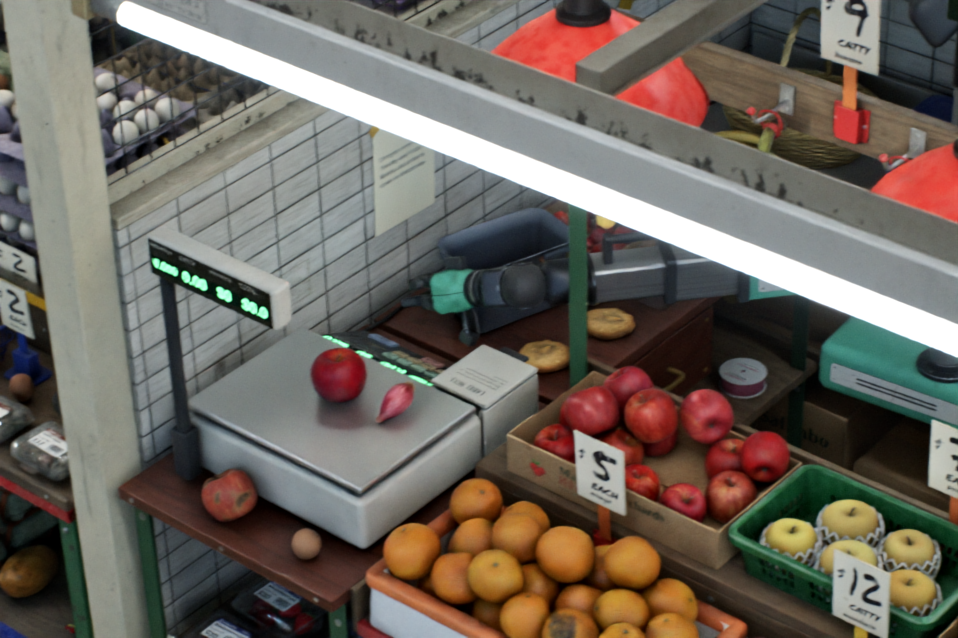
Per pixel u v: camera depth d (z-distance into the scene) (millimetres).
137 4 2616
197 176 3842
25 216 4340
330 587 3717
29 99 3598
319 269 4162
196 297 3945
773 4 4887
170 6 2581
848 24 3254
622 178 2275
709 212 2224
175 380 3819
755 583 3591
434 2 4233
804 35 4873
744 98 3457
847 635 3495
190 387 4013
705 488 3683
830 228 2142
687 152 2224
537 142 2325
